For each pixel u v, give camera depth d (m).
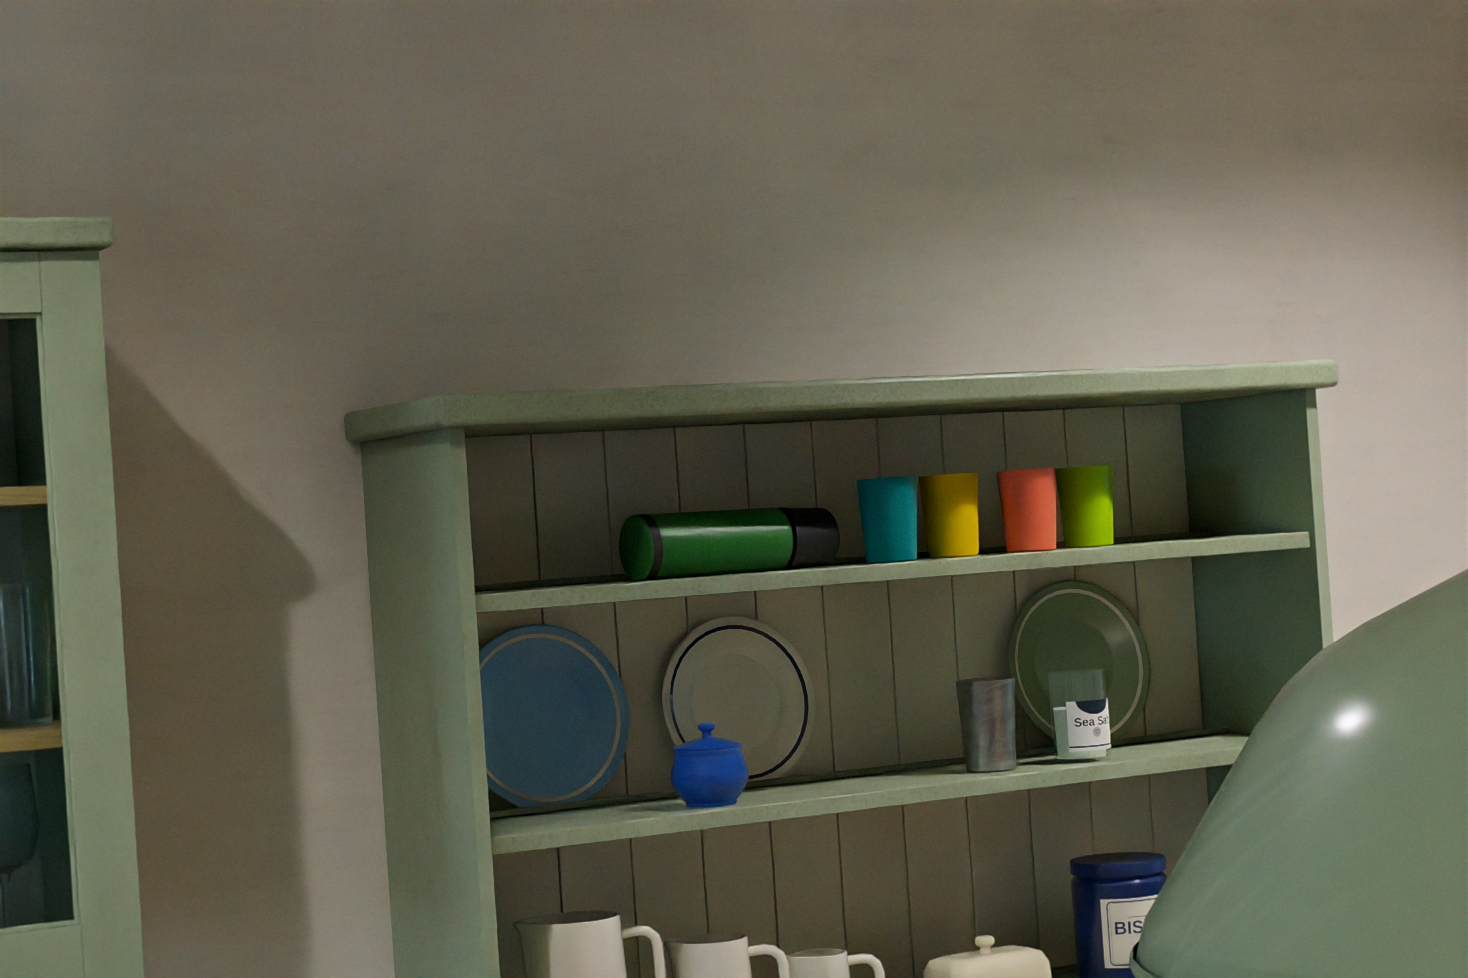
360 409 3.259
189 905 3.138
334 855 3.220
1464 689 0.717
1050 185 3.728
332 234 3.253
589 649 3.349
